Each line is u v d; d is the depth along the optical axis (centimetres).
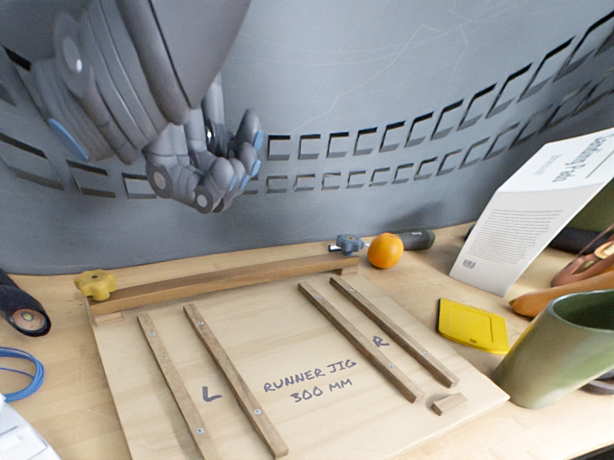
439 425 32.8
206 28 21.2
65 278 46.3
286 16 42.5
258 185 48.8
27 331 36.9
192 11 20.9
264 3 41.4
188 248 51.7
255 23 41.5
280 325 40.7
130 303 37.7
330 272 50.5
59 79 23.7
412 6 48.3
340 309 44.2
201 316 38.6
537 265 62.8
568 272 55.2
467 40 53.7
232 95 42.5
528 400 37.2
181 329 38.4
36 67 24.2
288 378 35.0
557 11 59.1
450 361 39.5
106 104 23.1
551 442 35.3
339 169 53.1
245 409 31.0
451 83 55.2
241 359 36.1
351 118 49.8
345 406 33.2
